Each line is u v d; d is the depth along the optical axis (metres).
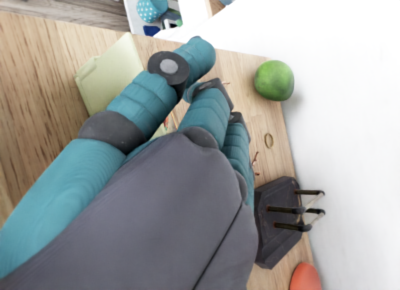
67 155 0.062
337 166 0.477
